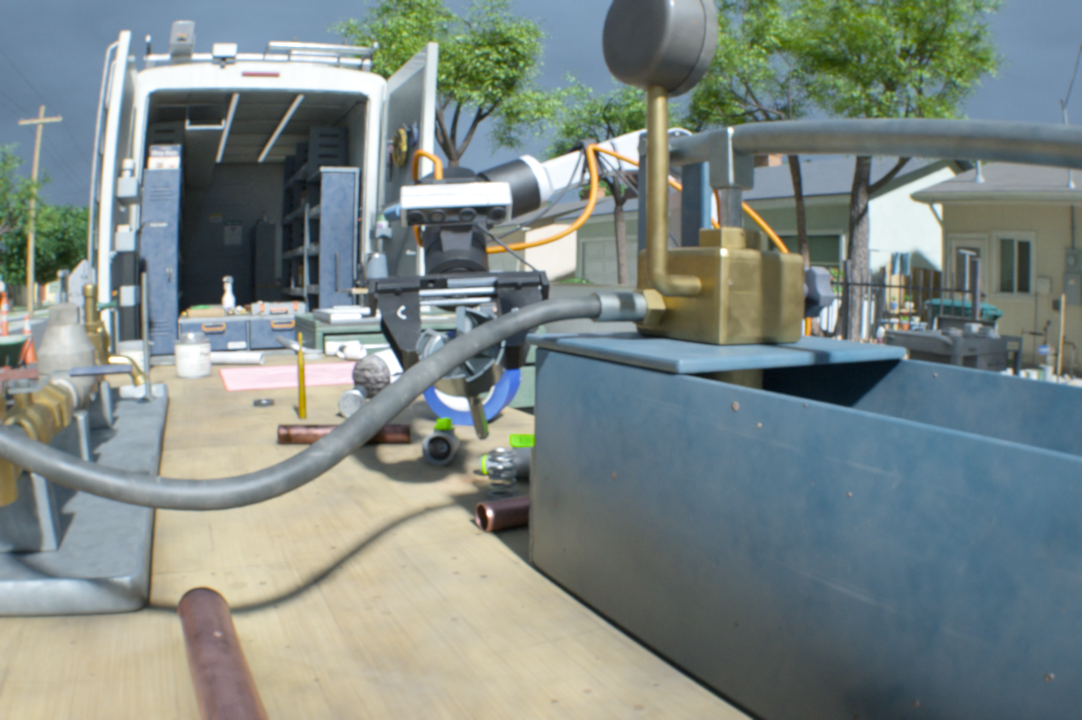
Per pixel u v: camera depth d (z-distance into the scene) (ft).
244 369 4.426
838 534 0.746
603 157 2.347
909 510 0.658
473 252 1.926
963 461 0.599
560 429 1.297
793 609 0.807
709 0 1.063
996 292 31.316
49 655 0.850
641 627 1.097
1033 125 0.717
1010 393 1.069
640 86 1.153
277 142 21.166
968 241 32.635
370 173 15.246
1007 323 30.853
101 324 2.788
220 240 24.341
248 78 13.481
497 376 1.684
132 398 3.151
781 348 1.199
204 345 4.036
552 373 1.312
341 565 1.401
